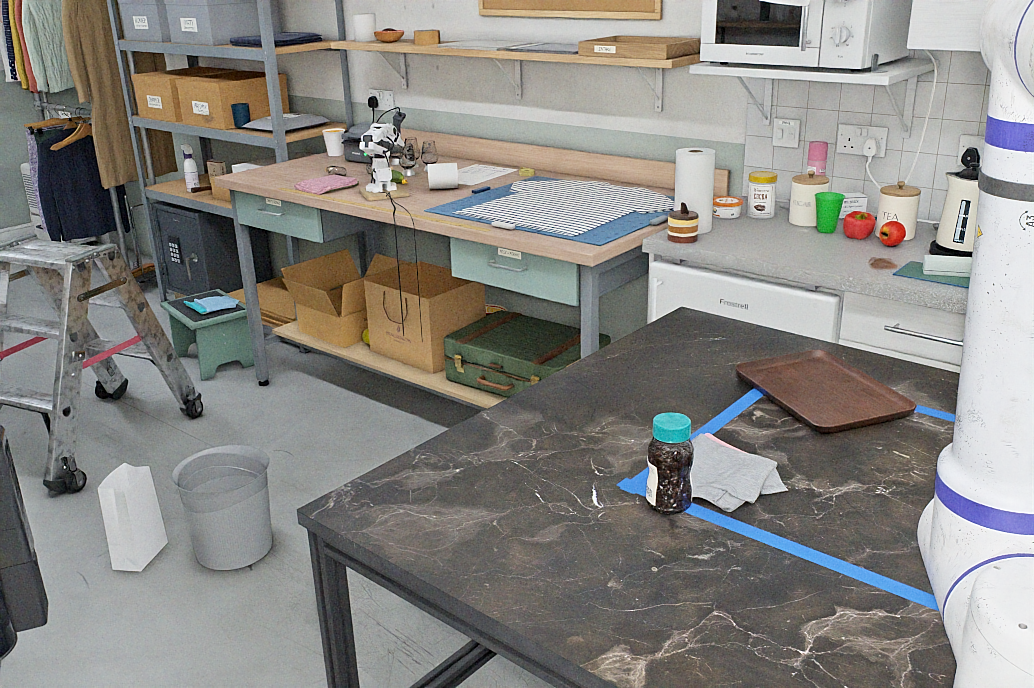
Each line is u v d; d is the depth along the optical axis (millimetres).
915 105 2733
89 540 3017
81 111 5211
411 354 3646
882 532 1593
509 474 1804
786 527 1615
